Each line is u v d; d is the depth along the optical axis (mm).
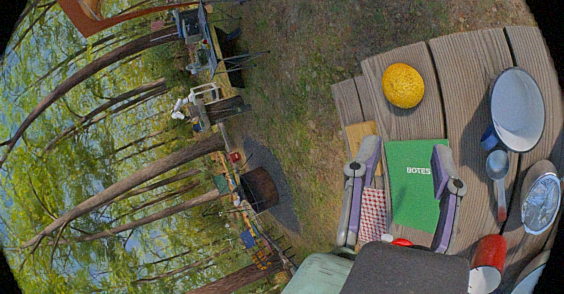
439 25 468
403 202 303
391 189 324
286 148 2370
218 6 2554
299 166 2239
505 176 107
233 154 4715
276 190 3267
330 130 1526
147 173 5107
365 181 93
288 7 1288
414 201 278
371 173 90
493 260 85
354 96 687
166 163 5408
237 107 2827
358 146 706
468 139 165
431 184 237
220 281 4787
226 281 4779
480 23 258
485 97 120
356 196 73
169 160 5455
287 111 2016
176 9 2669
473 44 105
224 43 2407
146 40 4754
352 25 914
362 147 103
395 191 316
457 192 53
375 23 776
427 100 213
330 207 1949
